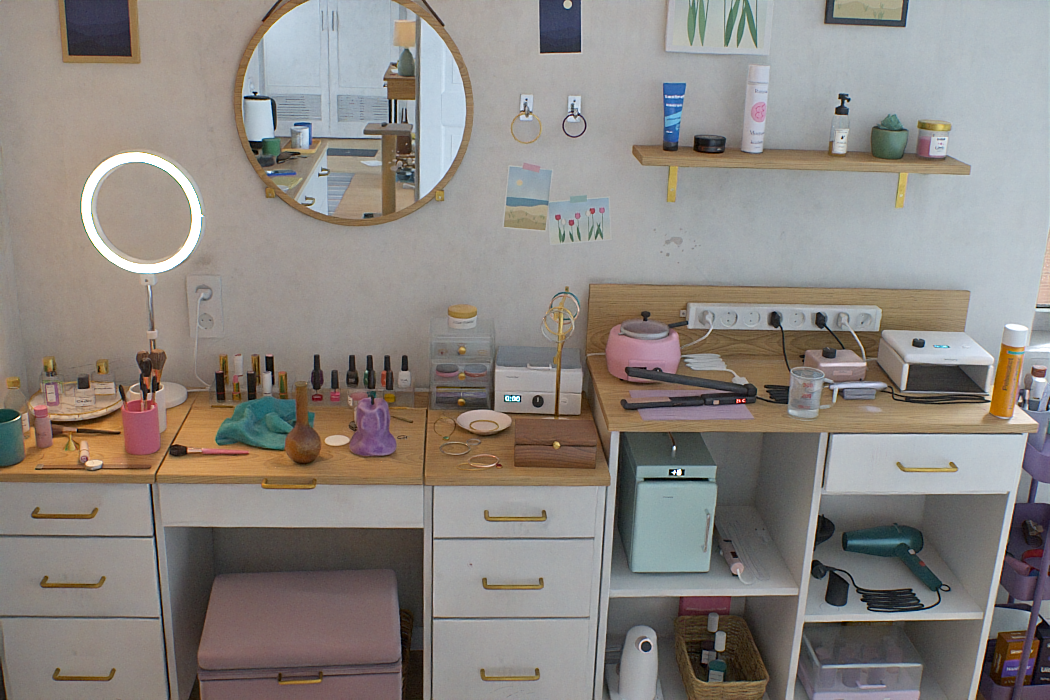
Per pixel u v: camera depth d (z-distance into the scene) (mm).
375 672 2337
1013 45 2708
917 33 2686
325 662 2314
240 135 2650
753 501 3061
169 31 2581
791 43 2676
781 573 2695
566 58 2657
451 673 2569
